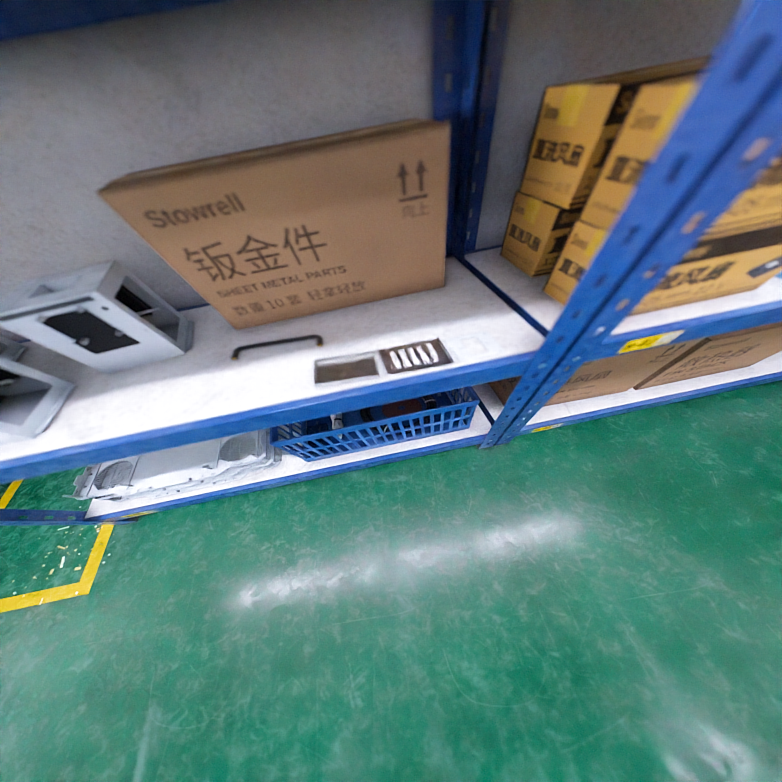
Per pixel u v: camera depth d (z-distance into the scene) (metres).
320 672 0.573
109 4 0.273
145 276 0.546
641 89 0.258
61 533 0.842
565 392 0.722
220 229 0.362
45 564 0.787
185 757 0.520
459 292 0.515
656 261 0.255
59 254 0.482
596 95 0.308
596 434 0.840
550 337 0.340
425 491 0.791
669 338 0.412
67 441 0.388
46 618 0.698
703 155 0.176
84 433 0.394
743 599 0.567
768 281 0.428
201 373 0.451
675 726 0.475
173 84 0.340
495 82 0.386
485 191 0.526
